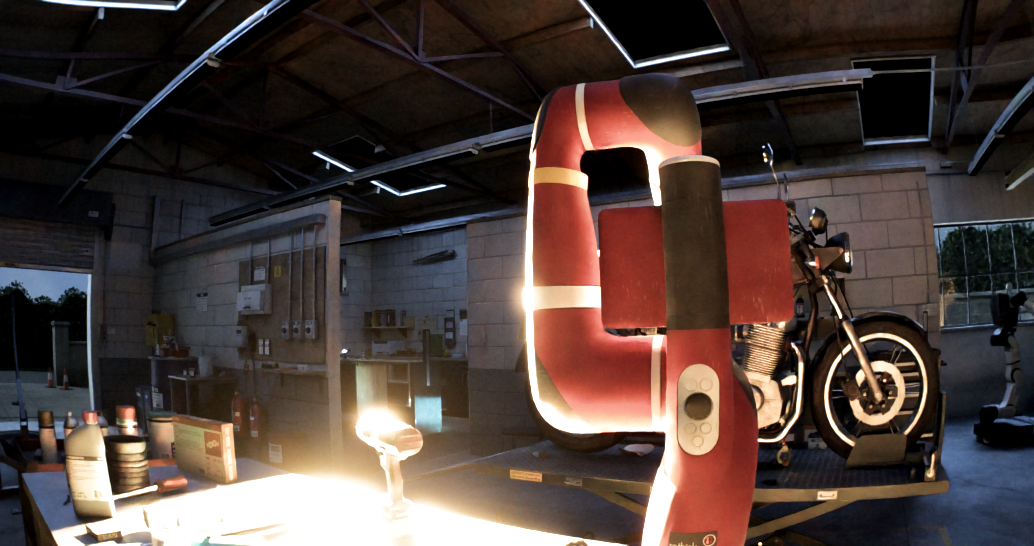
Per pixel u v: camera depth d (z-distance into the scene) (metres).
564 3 4.481
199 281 6.140
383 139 7.287
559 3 4.488
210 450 1.360
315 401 4.747
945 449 3.842
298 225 4.891
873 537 2.478
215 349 5.828
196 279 6.191
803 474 2.104
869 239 3.868
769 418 2.202
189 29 4.043
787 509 3.346
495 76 5.705
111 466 1.072
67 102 4.720
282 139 5.458
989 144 3.606
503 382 5.727
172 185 7.371
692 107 0.784
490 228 5.928
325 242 4.777
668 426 0.691
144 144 6.945
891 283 3.746
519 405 5.605
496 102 4.814
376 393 7.852
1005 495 2.466
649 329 2.566
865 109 5.271
